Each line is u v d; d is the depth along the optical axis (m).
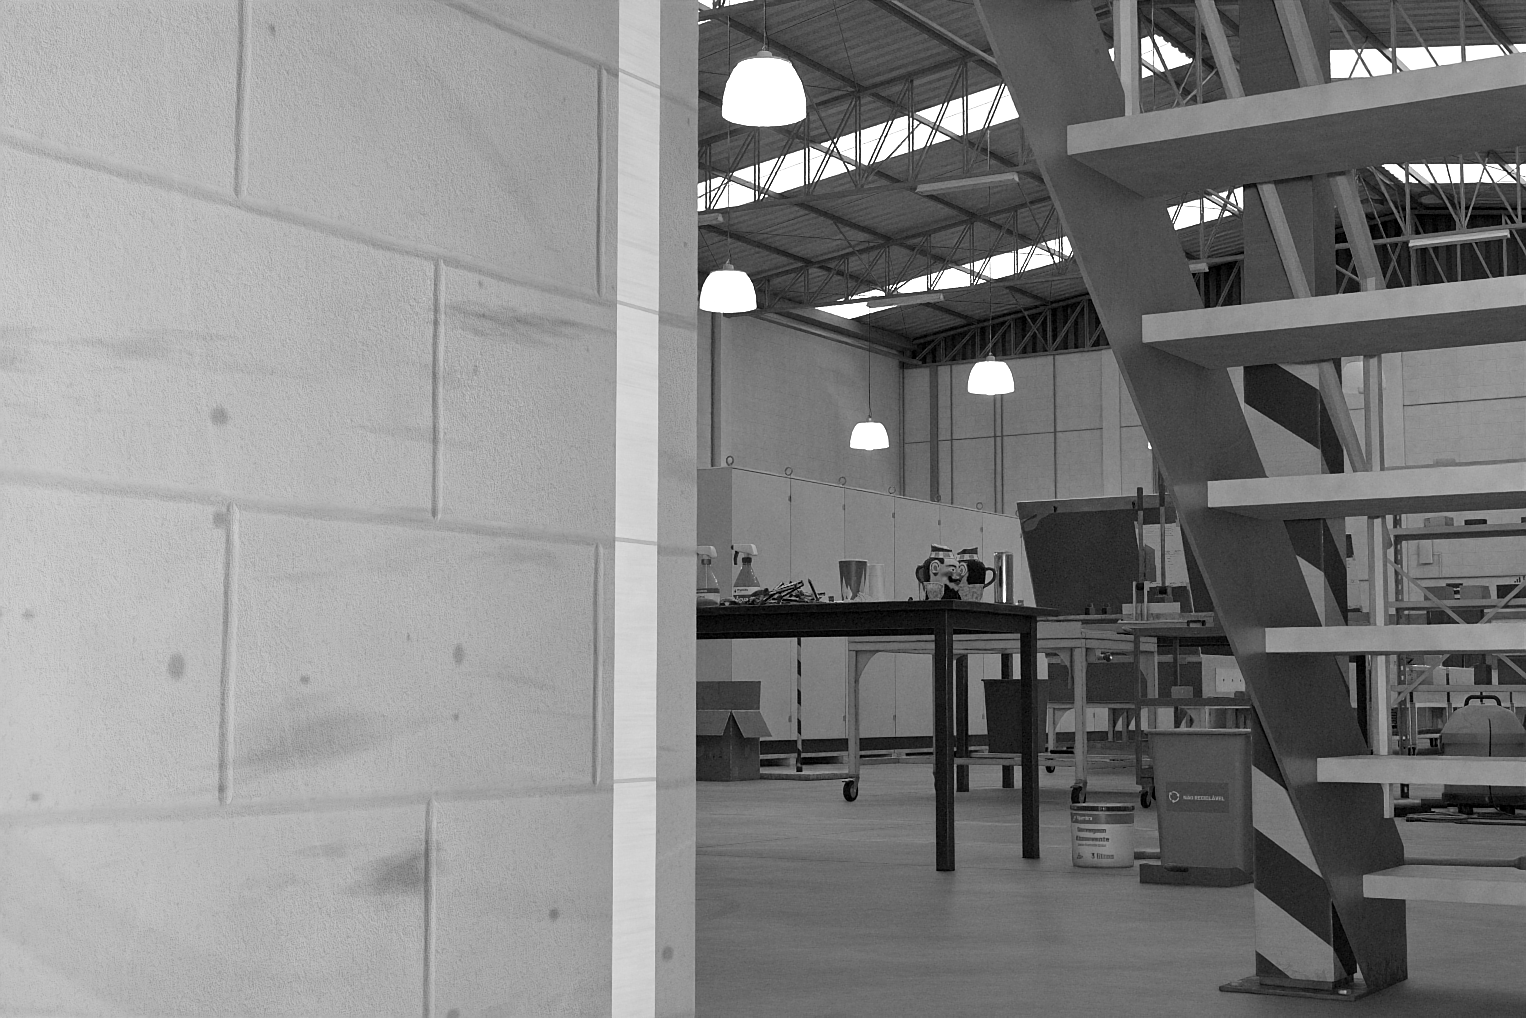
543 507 1.624
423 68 1.528
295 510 1.395
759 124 14.249
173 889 1.289
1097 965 3.639
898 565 16.595
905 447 37.397
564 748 1.631
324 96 1.438
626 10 1.753
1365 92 2.231
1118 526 13.101
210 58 1.349
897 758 10.035
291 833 1.377
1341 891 3.178
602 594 1.684
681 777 1.767
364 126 1.471
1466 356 32.133
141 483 1.283
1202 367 2.768
